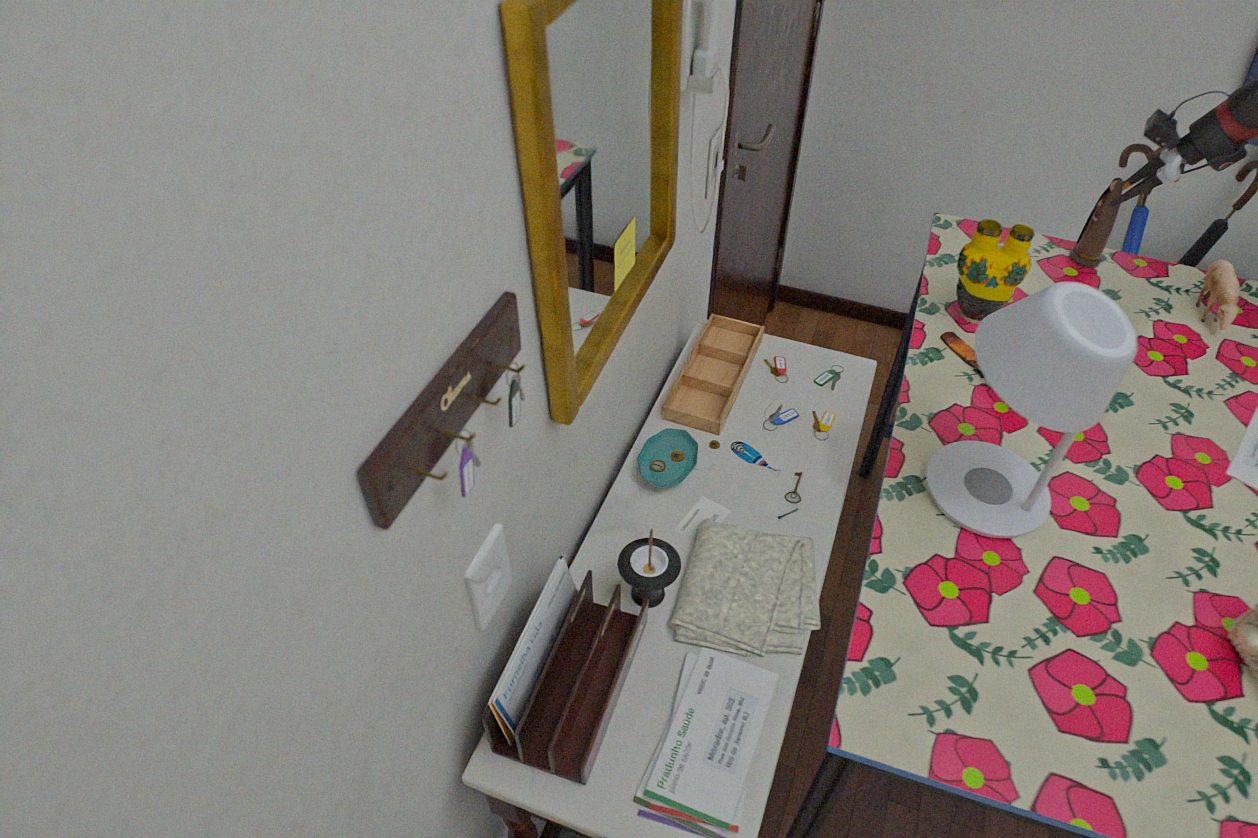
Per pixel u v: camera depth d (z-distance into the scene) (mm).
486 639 1018
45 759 409
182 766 519
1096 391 959
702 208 1524
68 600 402
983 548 1153
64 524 389
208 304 444
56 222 345
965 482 1220
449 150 639
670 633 1137
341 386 586
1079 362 937
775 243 2657
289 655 609
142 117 371
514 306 797
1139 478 1251
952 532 1174
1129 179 1567
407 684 826
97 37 338
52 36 319
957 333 1505
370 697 755
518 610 1110
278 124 457
